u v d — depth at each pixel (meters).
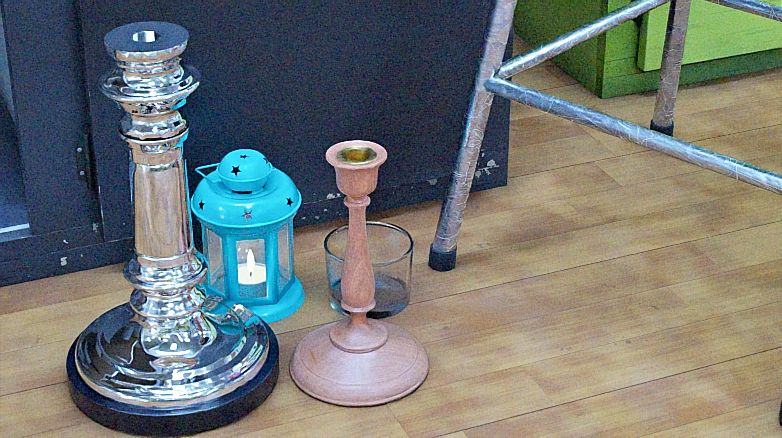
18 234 1.399
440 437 1.205
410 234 1.496
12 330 1.343
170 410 1.198
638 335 1.335
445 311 1.370
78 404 1.235
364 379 1.243
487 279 1.420
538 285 1.410
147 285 1.202
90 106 1.340
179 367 1.214
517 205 1.549
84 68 1.327
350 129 1.457
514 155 1.650
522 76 1.841
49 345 1.322
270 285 1.349
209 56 1.363
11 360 1.301
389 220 1.521
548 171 1.616
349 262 1.232
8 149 1.556
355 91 1.439
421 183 1.543
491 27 1.319
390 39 1.429
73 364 1.255
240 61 1.377
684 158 1.220
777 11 1.492
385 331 1.275
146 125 1.144
